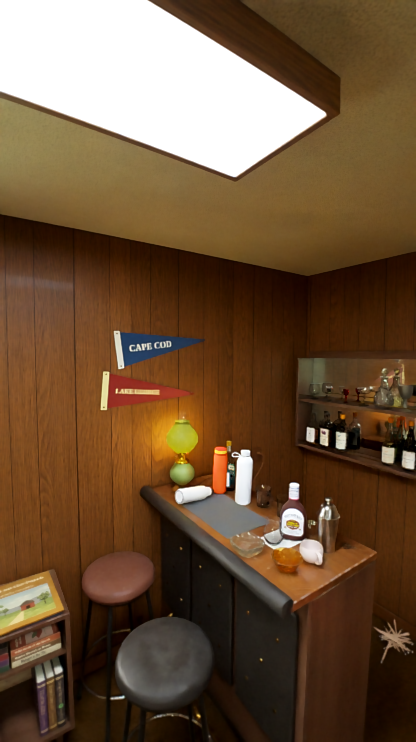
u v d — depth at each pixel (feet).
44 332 5.352
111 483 6.117
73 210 4.813
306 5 1.907
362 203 4.526
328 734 4.069
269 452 8.366
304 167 3.668
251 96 2.317
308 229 5.516
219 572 4.947
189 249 6.638
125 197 4.416
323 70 2.315
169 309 6.586
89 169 3.728
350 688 4.286
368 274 7.408
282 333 8.389
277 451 8.526
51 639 4.582
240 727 4.745
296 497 4.706
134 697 3.363
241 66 2.066
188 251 6.752
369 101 2.665
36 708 4.804
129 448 6.278
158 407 6.571
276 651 3.988
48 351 5.401
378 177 3.844
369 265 7.381
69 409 5.635
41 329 5.324
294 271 8.330
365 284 7.476
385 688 5.735
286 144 2.826
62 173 3.806
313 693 3.820
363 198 4.379
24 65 2.039
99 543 6.048
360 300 7.590
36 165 3.633
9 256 5.014
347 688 4.243
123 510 6.276
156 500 5.922
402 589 6.958
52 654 4.553
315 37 2.114
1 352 5.030
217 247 6.503
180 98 2.337
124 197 4.416
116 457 6.145
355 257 7.064
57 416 5.533
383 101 2.660
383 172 3.734
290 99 2.336
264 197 4.399
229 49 1.919
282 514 4.749
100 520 6.037
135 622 6.539
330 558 4.292
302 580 3.867
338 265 7.719
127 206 4.690
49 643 4.570
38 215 4.978
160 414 6.604
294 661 3.769
